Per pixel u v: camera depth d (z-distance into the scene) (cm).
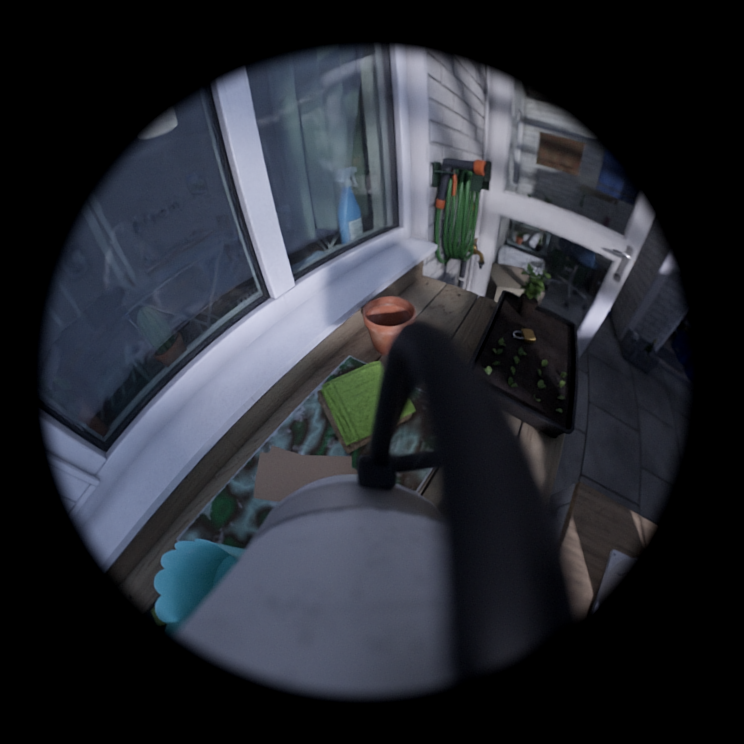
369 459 7.1
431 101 36.9
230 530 30.7
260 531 5.3
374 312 52.5
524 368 42.6
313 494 6.6
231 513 32.8
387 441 6.4
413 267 68.4
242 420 39.3
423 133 44.3
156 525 26.7
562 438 36.0
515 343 47.3
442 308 63.5
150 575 22.2
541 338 47.8
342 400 44.0
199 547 21.8
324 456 39.5
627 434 99.7
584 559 18.7
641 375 127.5
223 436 36.6
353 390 45.3
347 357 54.1
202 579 22.0
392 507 5.5
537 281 44.9
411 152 51.2
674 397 103.9
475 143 68.6
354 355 54.5
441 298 66.7
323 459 39.1
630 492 75.7
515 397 38.7
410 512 5.5
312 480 36.8
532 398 38.0
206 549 23.0
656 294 103.6
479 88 47.4
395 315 53.9
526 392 39.0
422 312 62.8
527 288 47.5
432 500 33.4
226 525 31.3
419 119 41.2
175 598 15.8
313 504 5.8
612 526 20.2
